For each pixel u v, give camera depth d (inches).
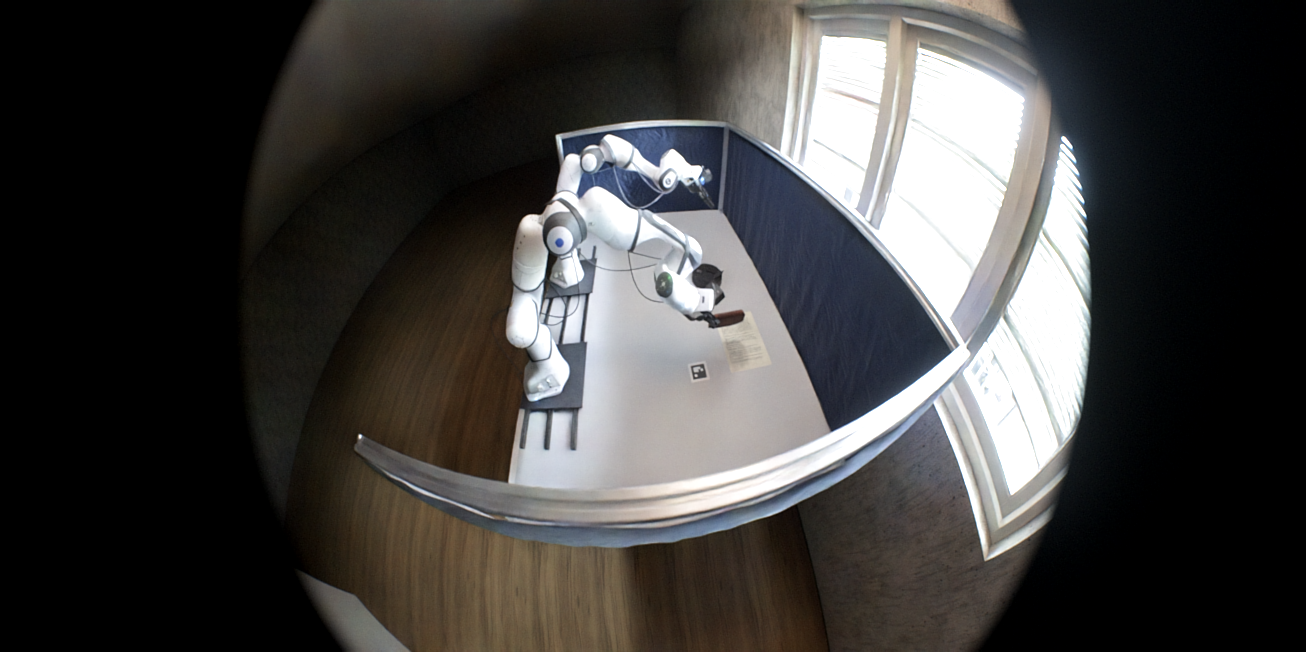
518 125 235.92
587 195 24.45
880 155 23.75
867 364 24.73
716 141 66.47
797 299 42.15
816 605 28.77
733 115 66.12
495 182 228.86
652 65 225.65
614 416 36.22
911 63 13.18
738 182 63.20
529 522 24.79
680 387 39.35
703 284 53.25
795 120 42.21
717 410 36.44
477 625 22.91
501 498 7.55
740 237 67.02
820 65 31.75
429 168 203.08
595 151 39.55
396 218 155.50
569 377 39.44
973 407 11.24
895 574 14.13
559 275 53.54
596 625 30.89
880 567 17.71
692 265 31.52
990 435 7.55
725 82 66.12
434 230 166.53
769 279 52.41
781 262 46.65
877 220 28.51
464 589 28.42
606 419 35.87
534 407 35.53
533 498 7.64
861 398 25.62
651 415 36.33
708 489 8.26
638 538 14.27
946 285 17.22
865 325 25.25
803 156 44.76
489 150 242.49
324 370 55.51
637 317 49.50
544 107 231.92
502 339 84.14
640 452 32.58
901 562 14.07
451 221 172.41
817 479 8.49
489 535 40.71
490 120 221.06
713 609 33.59
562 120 246.49
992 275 8.76
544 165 242.45
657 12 90.79
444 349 79.68
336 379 55.65
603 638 28.86
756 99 51.29
